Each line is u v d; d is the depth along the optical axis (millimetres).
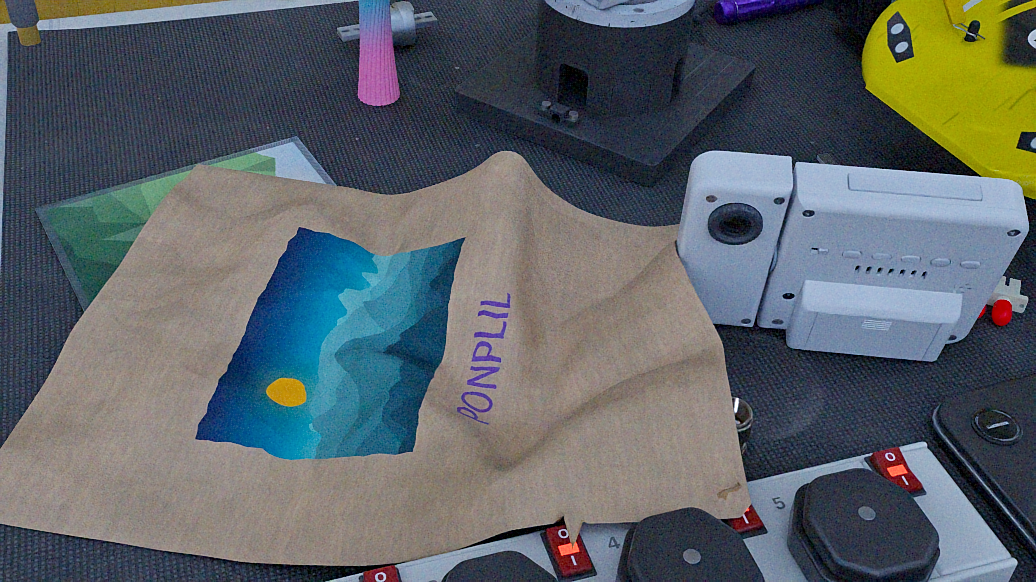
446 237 601
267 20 816
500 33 813
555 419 531
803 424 541
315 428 526
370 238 628
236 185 658
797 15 846
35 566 469
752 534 449
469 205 604
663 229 645
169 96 737
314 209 633
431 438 498
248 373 548
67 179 667
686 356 518
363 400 529
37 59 764
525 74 742
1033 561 486
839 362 573
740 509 451
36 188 659
